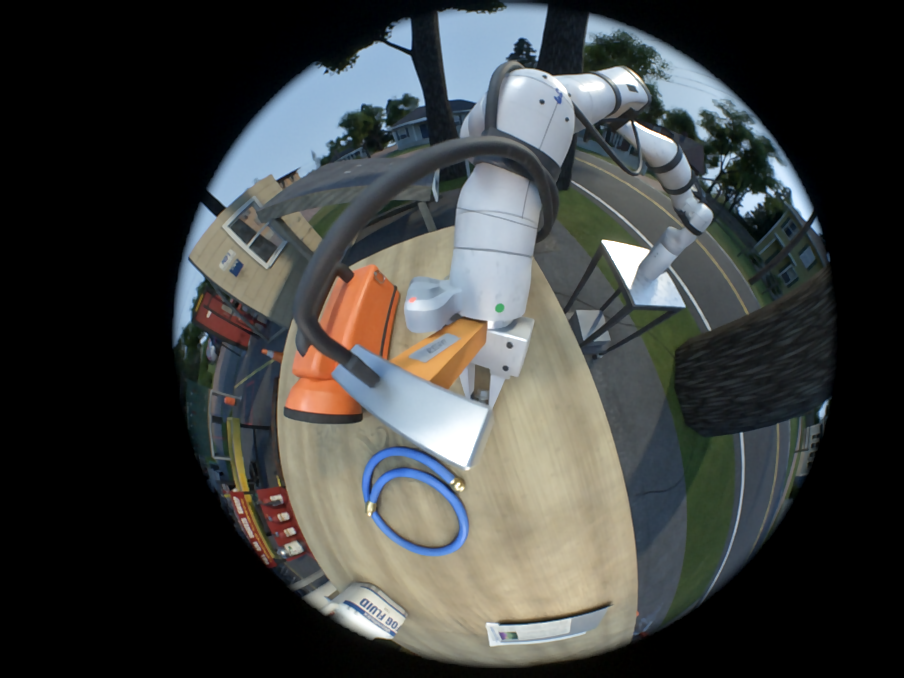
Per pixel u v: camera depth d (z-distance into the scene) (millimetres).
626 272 474
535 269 359
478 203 84
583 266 1603
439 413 52
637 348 1225
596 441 217
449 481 181
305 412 99
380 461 198
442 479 196
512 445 221
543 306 318
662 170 153
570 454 212
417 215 2198
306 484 135
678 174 138
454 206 2237
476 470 205
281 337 1312
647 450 870
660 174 167
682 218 245
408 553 118
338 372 58
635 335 727
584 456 209
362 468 187
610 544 124
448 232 431
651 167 168
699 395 788
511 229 93
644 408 1015
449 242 409
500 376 171
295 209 540
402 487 183
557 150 67
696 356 908
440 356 81
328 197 690
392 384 58
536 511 173
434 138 1981
